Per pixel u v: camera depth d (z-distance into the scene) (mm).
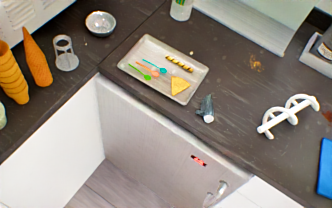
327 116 965
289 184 828
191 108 906
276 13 1123
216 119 899
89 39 983
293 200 844
